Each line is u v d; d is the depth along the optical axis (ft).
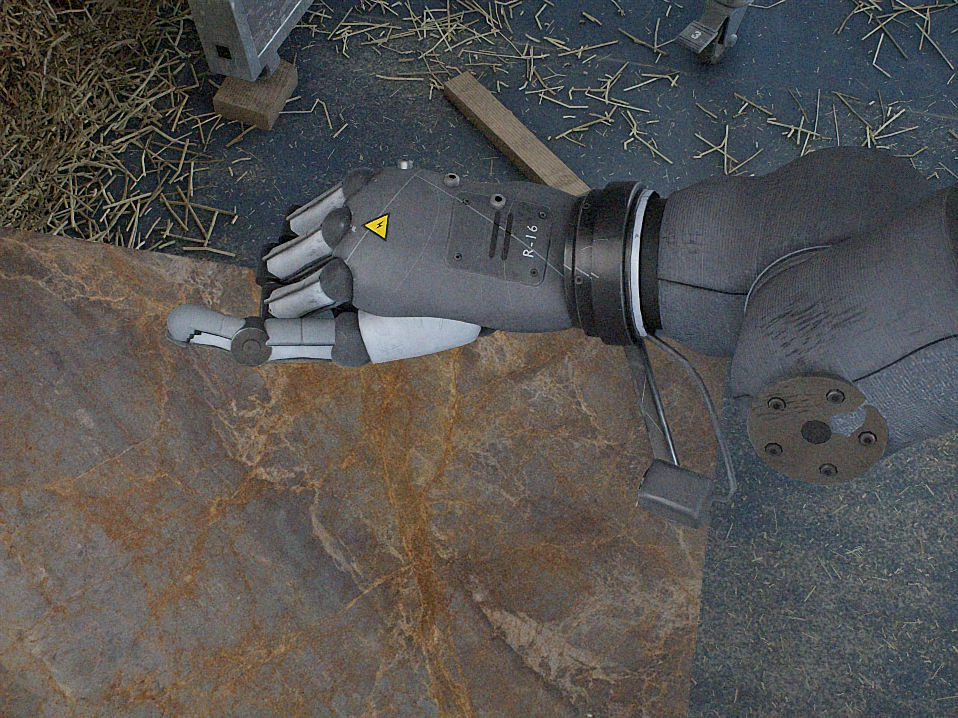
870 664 6.022
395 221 1.955
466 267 1.947
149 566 3.347
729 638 6.068
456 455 3.530
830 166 1.881
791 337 1.660
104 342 3.686
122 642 3.243
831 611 6.148
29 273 3.800
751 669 5.995
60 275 3.799
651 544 3.410
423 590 3.330
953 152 7.605
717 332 1.897
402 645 3.255
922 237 1.583
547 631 3.283
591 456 3.538
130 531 3.395
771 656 6.029
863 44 8.030
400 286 1.943
